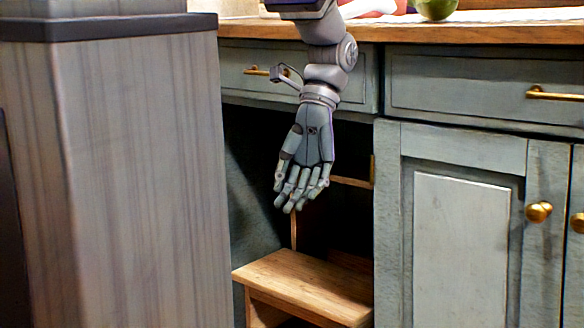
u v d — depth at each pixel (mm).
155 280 572
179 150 578
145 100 537
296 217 1738
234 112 1669
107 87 504
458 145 1077
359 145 1839
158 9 570
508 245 1062
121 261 536
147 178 549
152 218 560
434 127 1102
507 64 991
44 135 488
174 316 599
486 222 1074
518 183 1027
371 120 1228
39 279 535
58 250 511
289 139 1013
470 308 1132
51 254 518
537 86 963
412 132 1136
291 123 1833
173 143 570
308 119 998
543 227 1003
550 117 962
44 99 477
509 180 1036
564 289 1002
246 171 1732
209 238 627
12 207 530
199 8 1588
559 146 960
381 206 1220
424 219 1160
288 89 1335
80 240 500
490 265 1086
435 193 1132
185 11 598
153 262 567
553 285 1012
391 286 1243
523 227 1026
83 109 488
